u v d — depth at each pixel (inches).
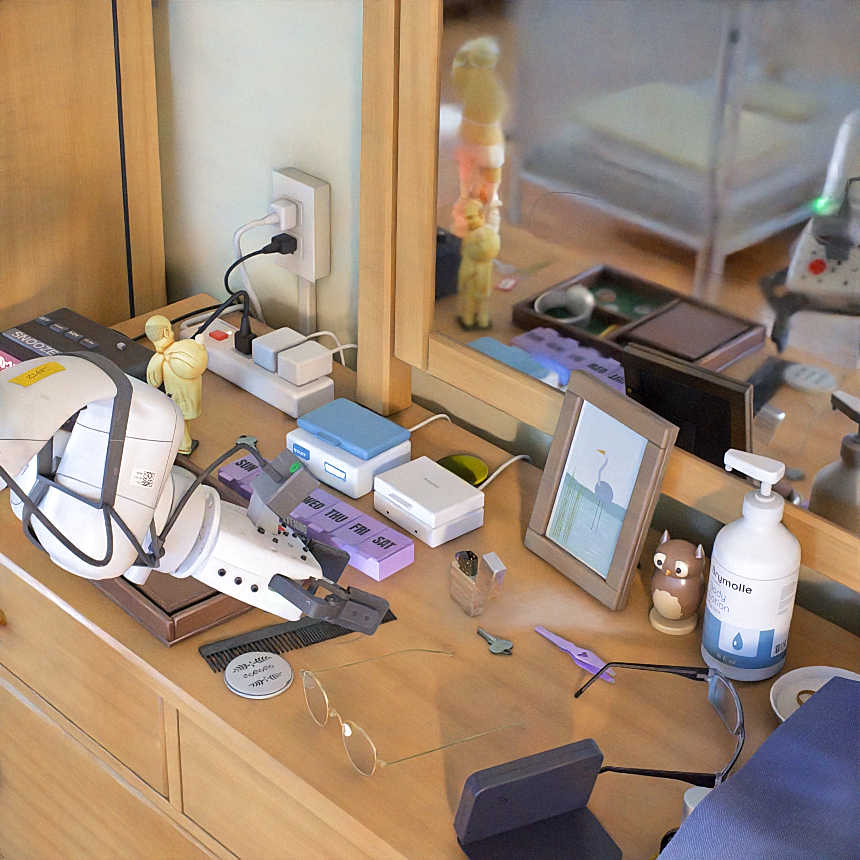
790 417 60.10
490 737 57.72
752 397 61.02
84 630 62.74
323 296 81.29
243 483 68.86
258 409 75.69
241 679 59.56
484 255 68.32
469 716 58.60
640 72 59.78
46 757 70.07
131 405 49.17
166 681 59.89
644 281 62.81
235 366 76.83
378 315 73.18
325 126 77.14
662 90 59.36
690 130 59.07
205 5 80.37
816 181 56.13
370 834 53.81
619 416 62.77
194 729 60.47
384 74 68.10
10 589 67.27
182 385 70.50
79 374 47.64
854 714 52.80
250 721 58.10
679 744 57.65
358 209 77.42
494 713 58.77
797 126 55.95
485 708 58.98
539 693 59.72
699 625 63.23
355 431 70.48
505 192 66.34
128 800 66.03
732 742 57.80
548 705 59.19
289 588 54.93
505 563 66.26
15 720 71.03
